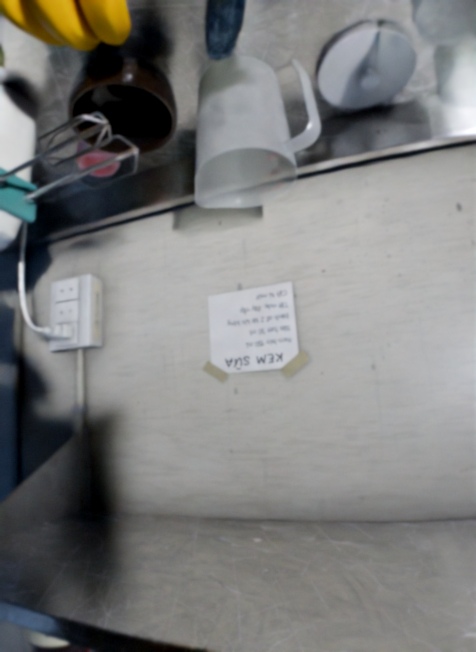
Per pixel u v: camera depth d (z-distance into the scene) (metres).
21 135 0.397
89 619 0.245
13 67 0.363
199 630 0.231
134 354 0.579
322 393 0.473
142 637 0.224
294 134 0.501
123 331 0.593
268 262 0.527
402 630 0.209
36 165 0.541
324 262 0.499
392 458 0.432
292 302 0.500
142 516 0.510
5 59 0.350
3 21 0.303
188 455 0.521
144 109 0.430
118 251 0.623
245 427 0.500
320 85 0.419
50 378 0.630
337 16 0.337
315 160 0.485
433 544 0.337
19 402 0.645
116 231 0.632
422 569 0.289
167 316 0.570
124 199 0.586
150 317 0.580
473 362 0.418
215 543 0.396
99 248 0.639
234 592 0.284
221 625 0.237
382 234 0.479
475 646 0.174
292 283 0.510
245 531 0.430
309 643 0.209
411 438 0.429
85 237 0.655
